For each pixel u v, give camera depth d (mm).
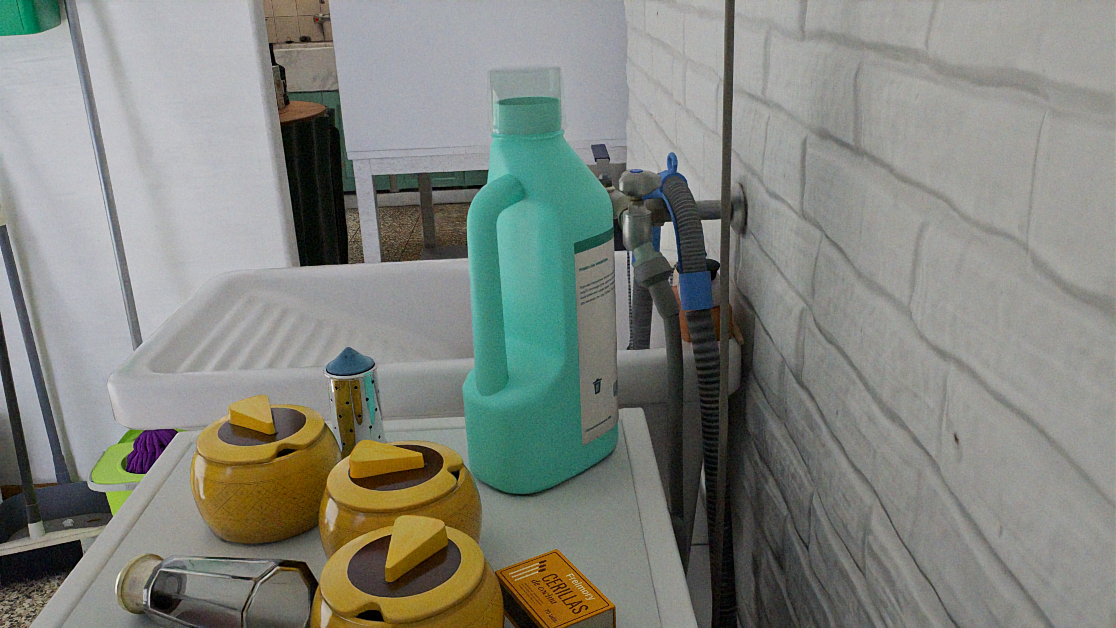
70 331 2371
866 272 622
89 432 2464
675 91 1448
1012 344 429
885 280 587
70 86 2172
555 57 2453
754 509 1032
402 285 1333
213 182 2253
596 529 752
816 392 762
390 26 2418
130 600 658
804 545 845
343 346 1245
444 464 700
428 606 548
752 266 977
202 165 2239
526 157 740
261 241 2306
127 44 2146
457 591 560
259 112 2202
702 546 1266
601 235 785
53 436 2410
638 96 2002
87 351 2389
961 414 482
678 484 985
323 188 4071
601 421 835
